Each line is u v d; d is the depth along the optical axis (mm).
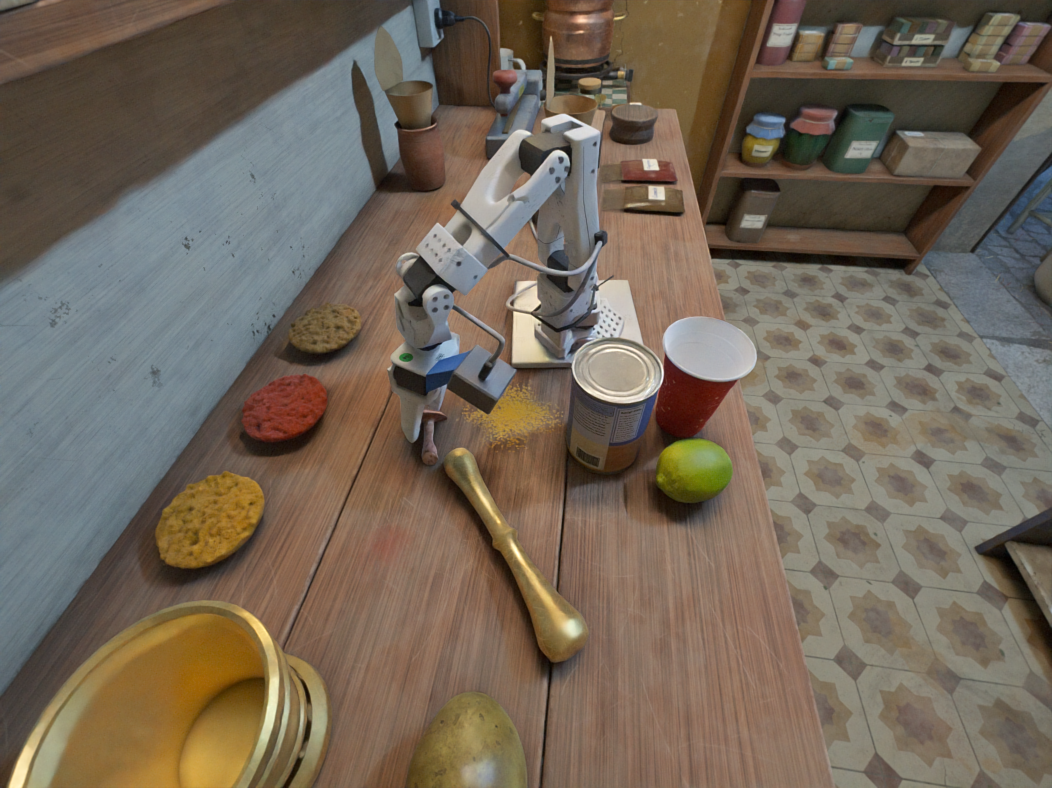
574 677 330
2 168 303
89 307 365
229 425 488
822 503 1304
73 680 238
